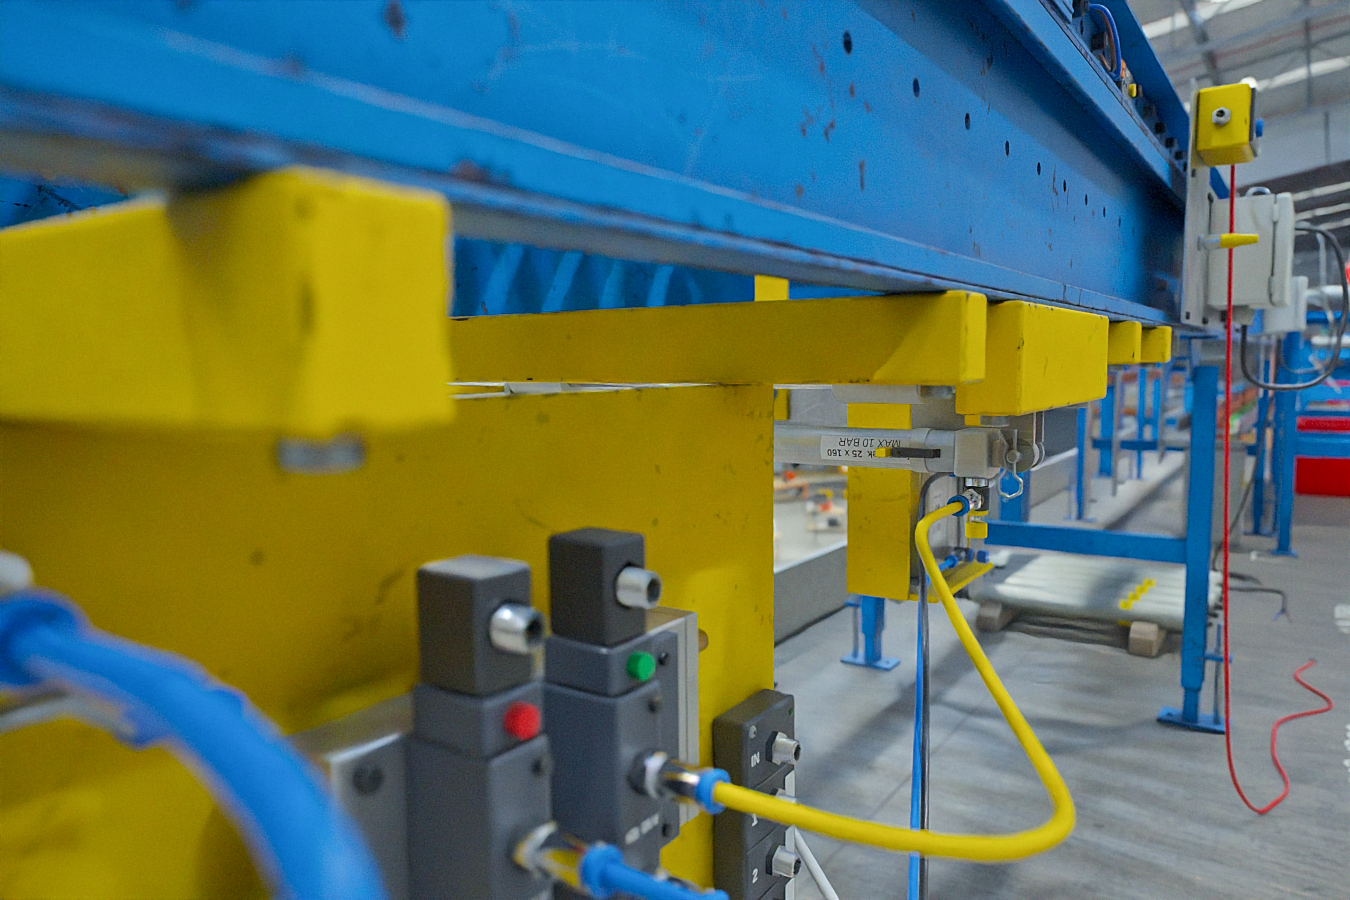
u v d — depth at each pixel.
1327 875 1.044
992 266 0.441
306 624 0.274
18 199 0.570
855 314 0.415
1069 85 0.644
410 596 0.305
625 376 0.491
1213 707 1.546
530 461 0.349
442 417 0.157
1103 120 0.741
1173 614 1.831
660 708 0.308
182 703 0.111
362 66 0.181
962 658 1.813
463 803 0.256
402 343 0.149
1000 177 0.535
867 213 0.382
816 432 0.646
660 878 0.304
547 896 0.270
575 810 0.308
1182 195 1.006
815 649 1.879
